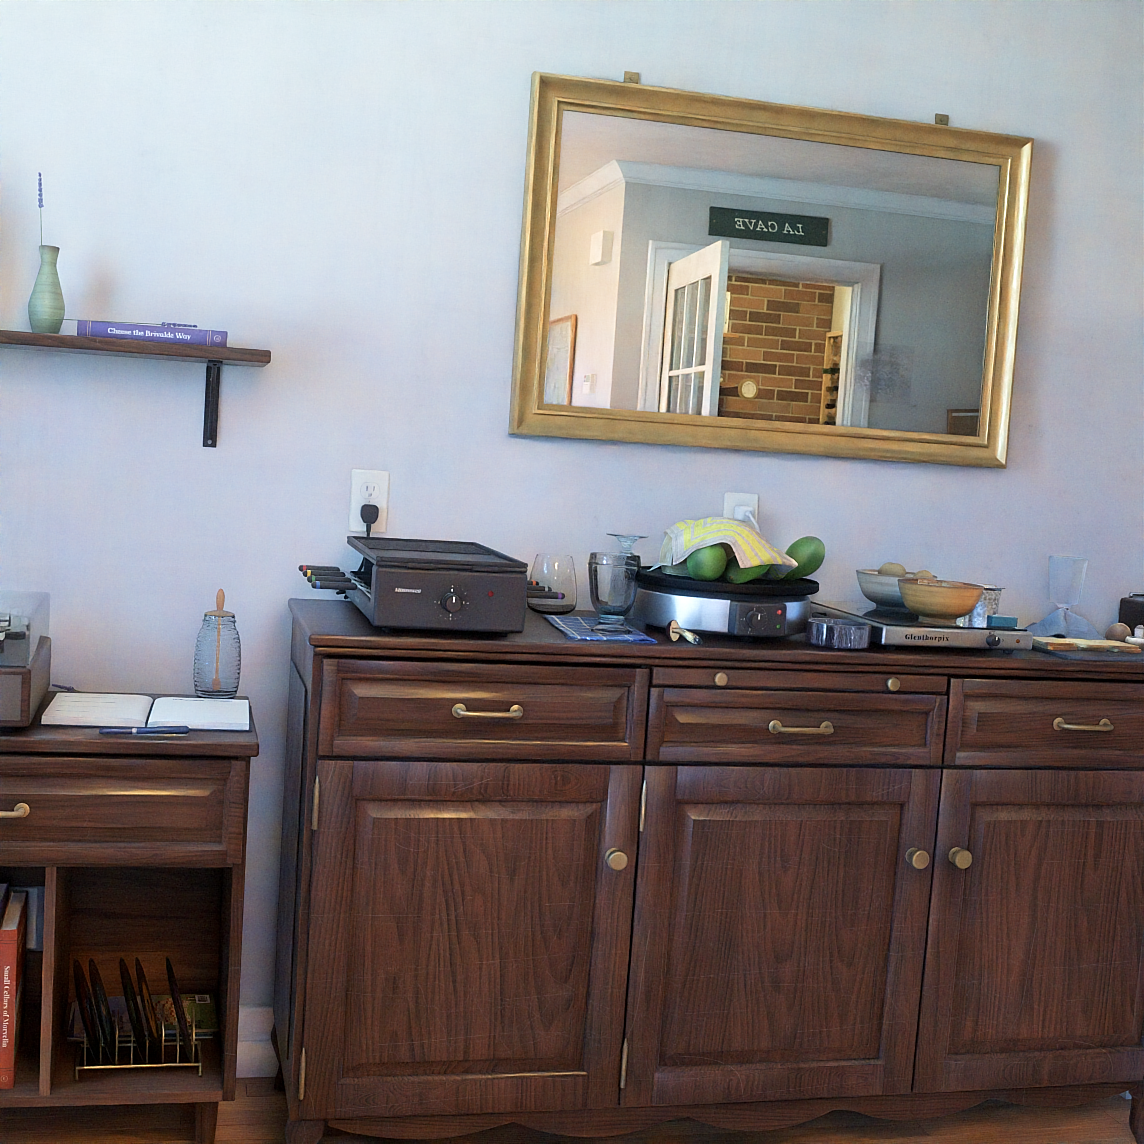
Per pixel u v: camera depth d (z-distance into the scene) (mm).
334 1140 2602
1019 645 2612
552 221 2820
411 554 2494
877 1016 2593
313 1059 2353
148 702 2554
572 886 2431
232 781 2339
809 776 2511
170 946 2756
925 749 2561
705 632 2534
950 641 2582
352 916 2356
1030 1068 2669
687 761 2478
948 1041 2634
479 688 2370
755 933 2516
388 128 2753
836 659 2495
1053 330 3116
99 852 2300
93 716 2385
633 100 2832
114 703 2506
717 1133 2733
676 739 2458
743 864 2499
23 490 2660
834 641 2526
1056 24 3053
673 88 2874
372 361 2786
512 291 2837
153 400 2699
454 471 2842
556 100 2795
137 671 2737
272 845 2826
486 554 2599
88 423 2676
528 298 2813
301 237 2734
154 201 2667
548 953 2432
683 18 2866
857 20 2950
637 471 2928
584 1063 2468
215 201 2692
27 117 2602
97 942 2723
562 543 2906
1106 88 3094
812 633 2551
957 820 2586
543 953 2430
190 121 2669
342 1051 2369
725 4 2883
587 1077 2467
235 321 2720
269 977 2848
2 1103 2320
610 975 2459
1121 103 3105
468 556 2535
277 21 2688
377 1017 2373
